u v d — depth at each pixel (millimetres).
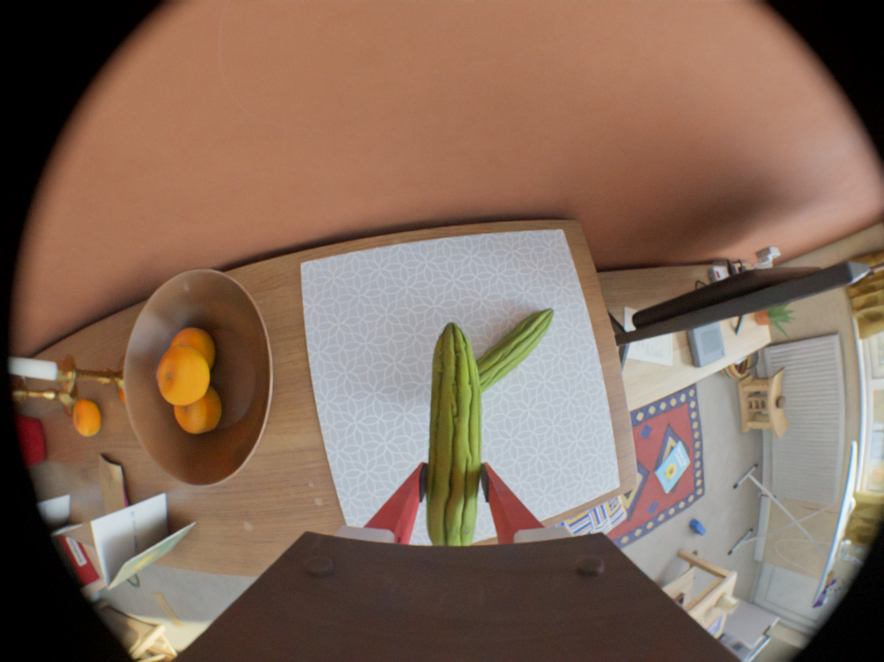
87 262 157
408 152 244
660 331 422
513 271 382
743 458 1404
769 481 1364
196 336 249
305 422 310
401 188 300
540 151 274
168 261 256
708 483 1312
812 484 927
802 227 546
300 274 334
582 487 354
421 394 338
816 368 989
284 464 297
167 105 91
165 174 144
